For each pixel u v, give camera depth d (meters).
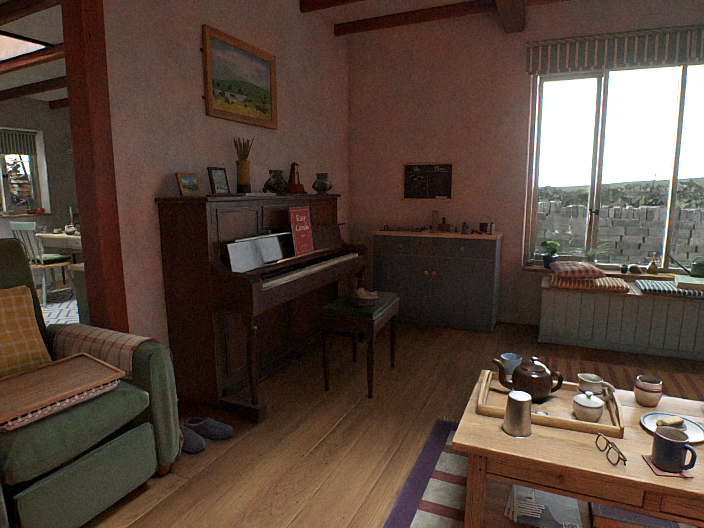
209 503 1.699
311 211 3.116
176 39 2.373
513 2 3.045
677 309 3.061
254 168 3.081
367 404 2.510
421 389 2.695
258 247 2.491
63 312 4.423
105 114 2.006
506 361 1.715
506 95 3.754
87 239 2.076
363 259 3.365
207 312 2.288
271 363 2.809
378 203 4.407
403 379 2.842
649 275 3.531
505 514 1.439
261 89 3.069
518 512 1.433
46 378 1.576
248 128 2.989
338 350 3.371
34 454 1.316
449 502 1.692
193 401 2.441
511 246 3.932
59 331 1.953
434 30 3.917
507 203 3.890
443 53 3.917
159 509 1.660
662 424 1.354
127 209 2.178
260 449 2.069
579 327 3.360
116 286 2.126
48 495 1.350
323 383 2.791
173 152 2.418
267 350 2.787
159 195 2.353
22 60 3.769
